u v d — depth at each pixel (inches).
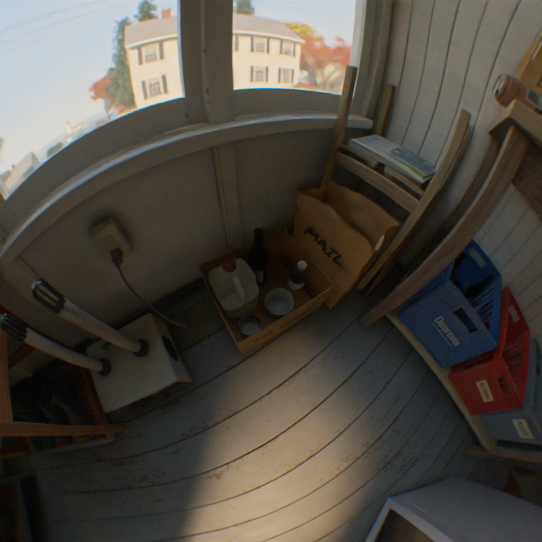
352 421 18.64
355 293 31.08
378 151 19.18
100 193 12.44
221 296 24.08
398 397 19.84
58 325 15.80
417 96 15.78
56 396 10.52
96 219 13.60
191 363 23.57
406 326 20.71
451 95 10.58
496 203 6.31
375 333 26.60
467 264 20.03
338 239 20.52
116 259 14.47
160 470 12.51
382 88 19.66
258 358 24.58
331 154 23.22
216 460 15.26
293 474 14.15
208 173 18.52
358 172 21.34
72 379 17.33
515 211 9.46
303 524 7.08
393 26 8.15
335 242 21.16
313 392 21.67
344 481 12.35
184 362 23.55
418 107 16.91
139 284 22.73
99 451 11.03
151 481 10.59
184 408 19.54
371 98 21.20
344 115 18.17
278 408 20.40
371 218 22.27
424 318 17.68
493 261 15.81
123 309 23.55
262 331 19.83
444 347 15.64
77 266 14.63
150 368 17.63
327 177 26.07
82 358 12.71
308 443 17.19
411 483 8.20
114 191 13.31
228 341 25.92
